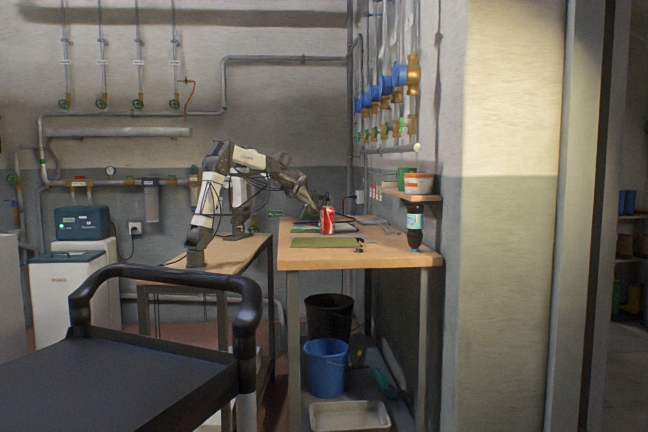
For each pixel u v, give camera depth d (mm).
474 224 1427
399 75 1541
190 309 3465
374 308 2814
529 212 1437
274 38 3281
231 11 3232
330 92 3359
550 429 1490
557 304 1442
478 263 1443
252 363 888
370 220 2371
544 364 1505
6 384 835
